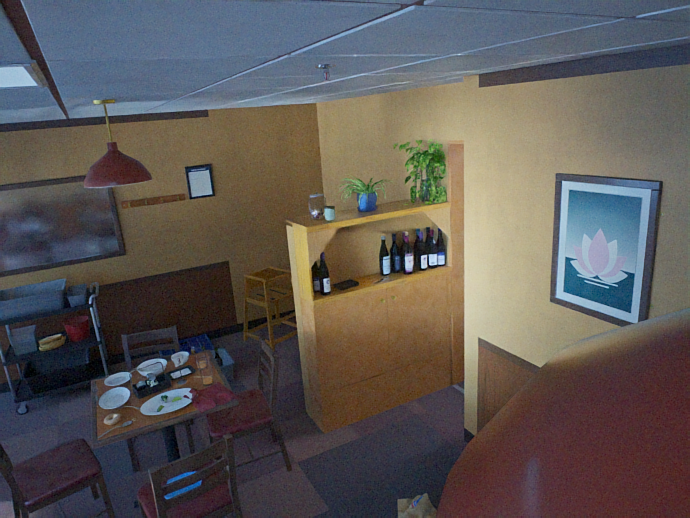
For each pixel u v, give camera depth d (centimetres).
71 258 454.8
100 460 348.1
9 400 437.8
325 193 560.2
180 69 148.6
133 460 331.6
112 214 462.4
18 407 409.5
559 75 222.0
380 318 362.6
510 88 249.0
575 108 218.7
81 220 452.0
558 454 19.8
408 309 373.3
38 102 226.8
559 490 18.6
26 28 80.1
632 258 207.4
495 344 296.3
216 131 493.4
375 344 365.6
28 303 397.9
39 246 440.2
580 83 214.1
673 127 183.5
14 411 419.1
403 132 404.7
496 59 189.8
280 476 320.7
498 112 259.2
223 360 474.1
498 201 271.8
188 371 310.8
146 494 247.8
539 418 22.3
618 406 19.8
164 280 500.4
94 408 276.2
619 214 208.9
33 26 77.0
